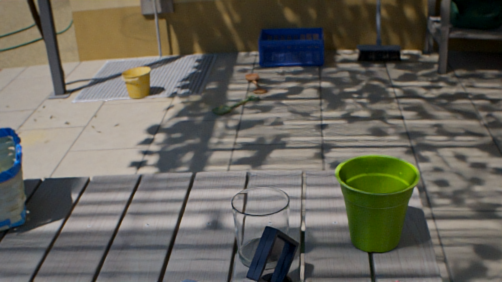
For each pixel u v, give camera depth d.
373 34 4.094
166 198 1.089
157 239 0.986
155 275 0.910
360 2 3.976
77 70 4.134
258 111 3.326
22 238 1.010
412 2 3.950
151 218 1.038
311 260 0.922
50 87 3.887
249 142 3.018
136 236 0.996
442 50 3.631
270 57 3.872
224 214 1.037
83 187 1.145
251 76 3.771
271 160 2.848
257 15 4.068
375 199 0.857
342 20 4.054
